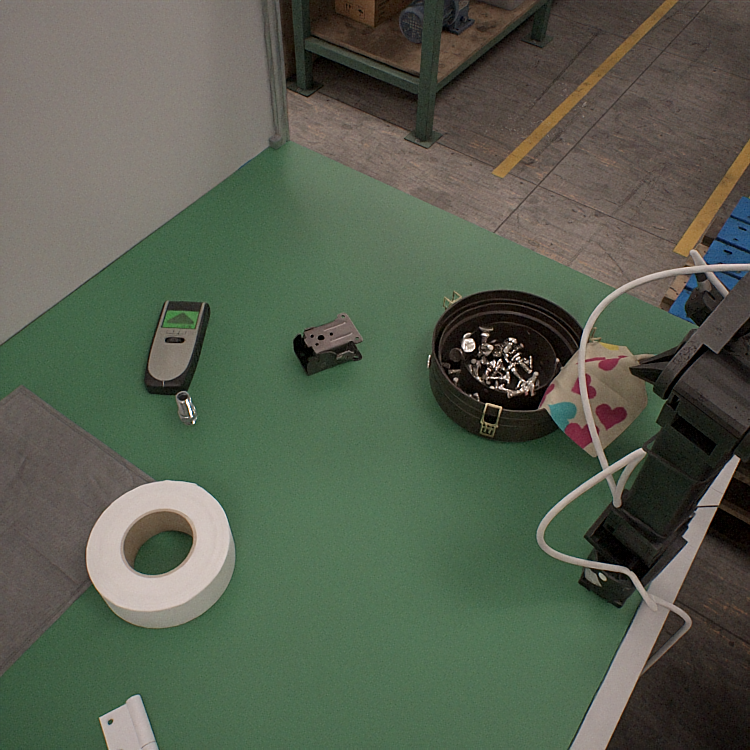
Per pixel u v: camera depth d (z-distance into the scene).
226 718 0.760
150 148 1.123
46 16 0.884
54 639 0.807
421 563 0.867
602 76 3.184
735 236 1.818
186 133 1.172
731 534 1.840
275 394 1.015
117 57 0.996
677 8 3.575
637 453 0.642
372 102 3.034
